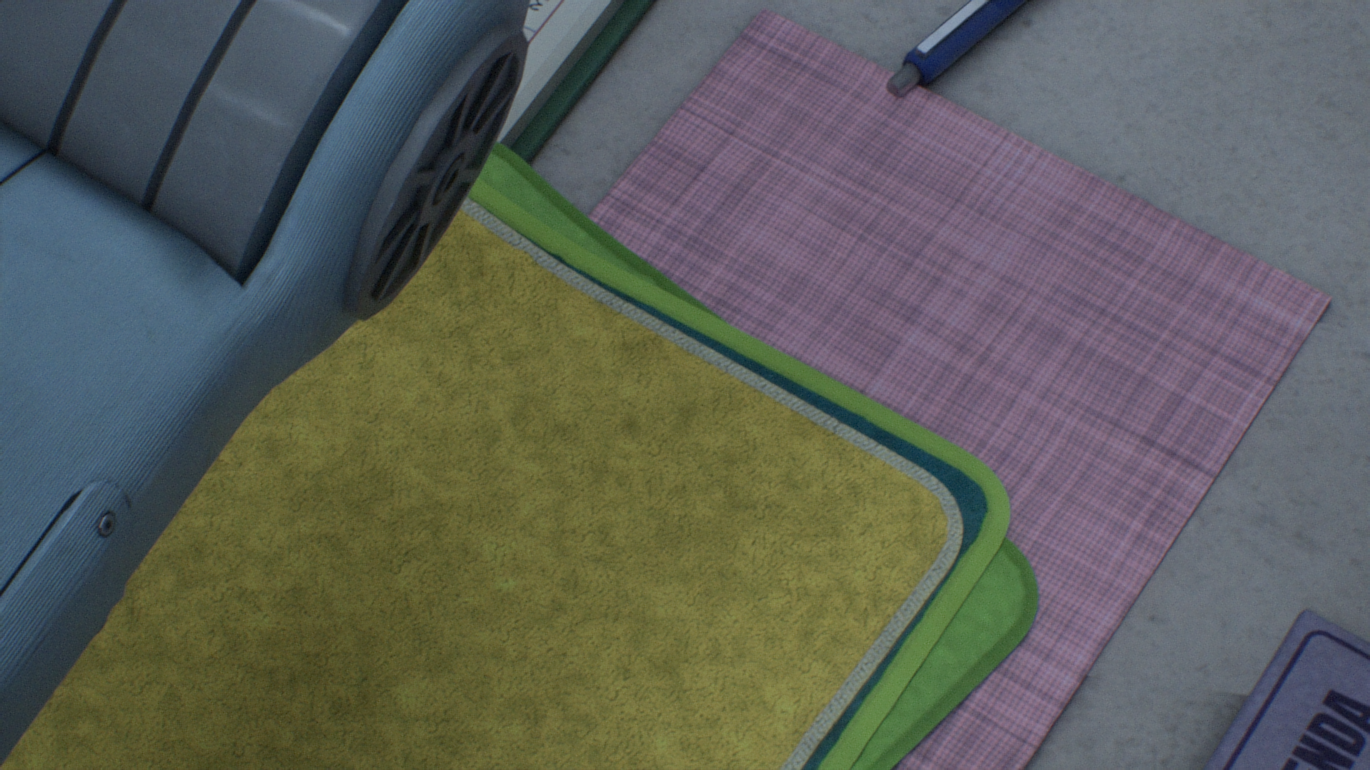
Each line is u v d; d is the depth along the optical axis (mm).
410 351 916
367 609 870
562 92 977
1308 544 904
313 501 888
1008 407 922
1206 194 972
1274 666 865
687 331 925
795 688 859
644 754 849
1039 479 909
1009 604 882
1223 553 901
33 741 843
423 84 580
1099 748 865
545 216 944
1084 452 915
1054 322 939
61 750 842
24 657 540
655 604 872
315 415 904
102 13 568
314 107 565
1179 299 946
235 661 859
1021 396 924
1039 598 887
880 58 995
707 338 924
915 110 981
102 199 569
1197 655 883
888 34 1001
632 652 864
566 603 871
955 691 867
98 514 548
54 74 572
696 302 933
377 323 920
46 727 846
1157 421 922
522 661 863
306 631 865
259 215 570
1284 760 849
